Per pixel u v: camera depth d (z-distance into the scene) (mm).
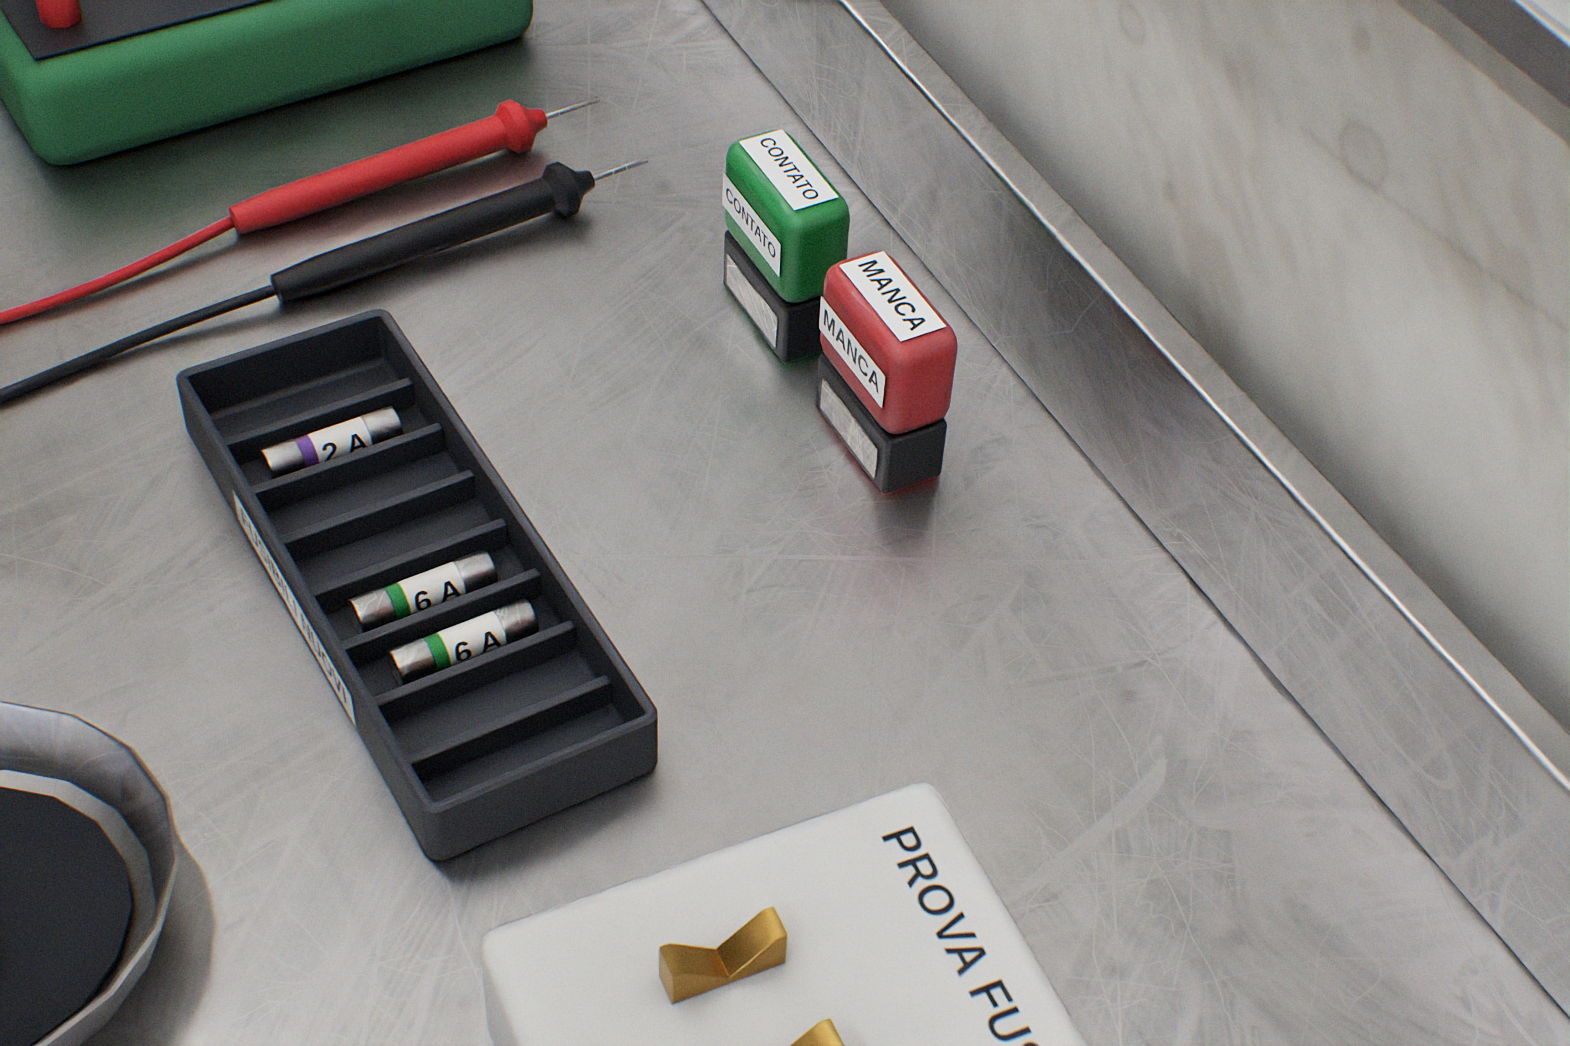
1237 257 604
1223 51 580
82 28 707
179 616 603
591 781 563
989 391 679
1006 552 635
